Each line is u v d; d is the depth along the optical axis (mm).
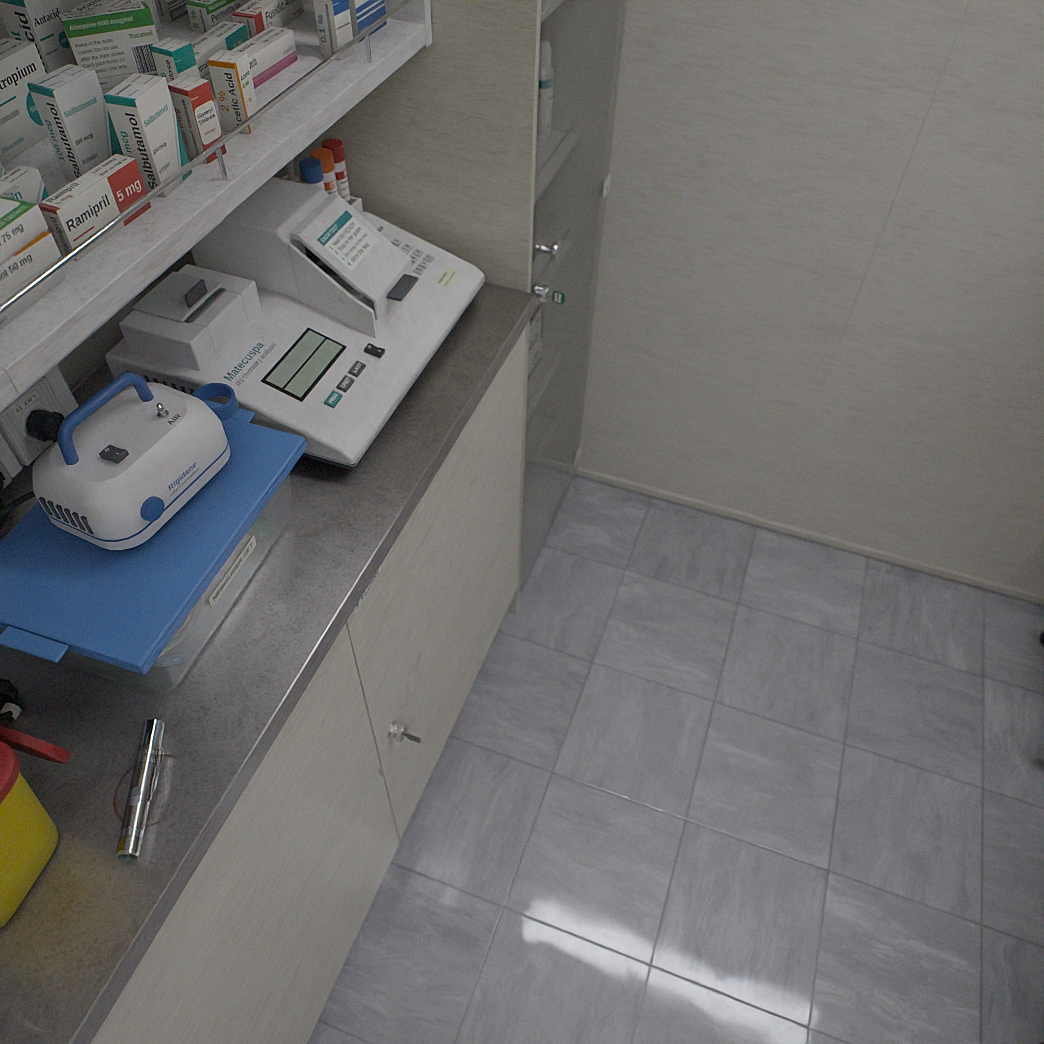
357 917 1491
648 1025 1548
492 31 1121
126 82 769
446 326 1267
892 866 1747
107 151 826
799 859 1751
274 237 1130
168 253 779
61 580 851
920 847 1775
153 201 811
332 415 1102
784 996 1585
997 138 1471
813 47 1469
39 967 728
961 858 1762
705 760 1889
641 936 1646
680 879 1719
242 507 920
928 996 1591
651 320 1989
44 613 824
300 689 934
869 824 1804
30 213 673
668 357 2048
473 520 1483
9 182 745
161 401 898
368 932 1638
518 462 1683
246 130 902
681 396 2120
